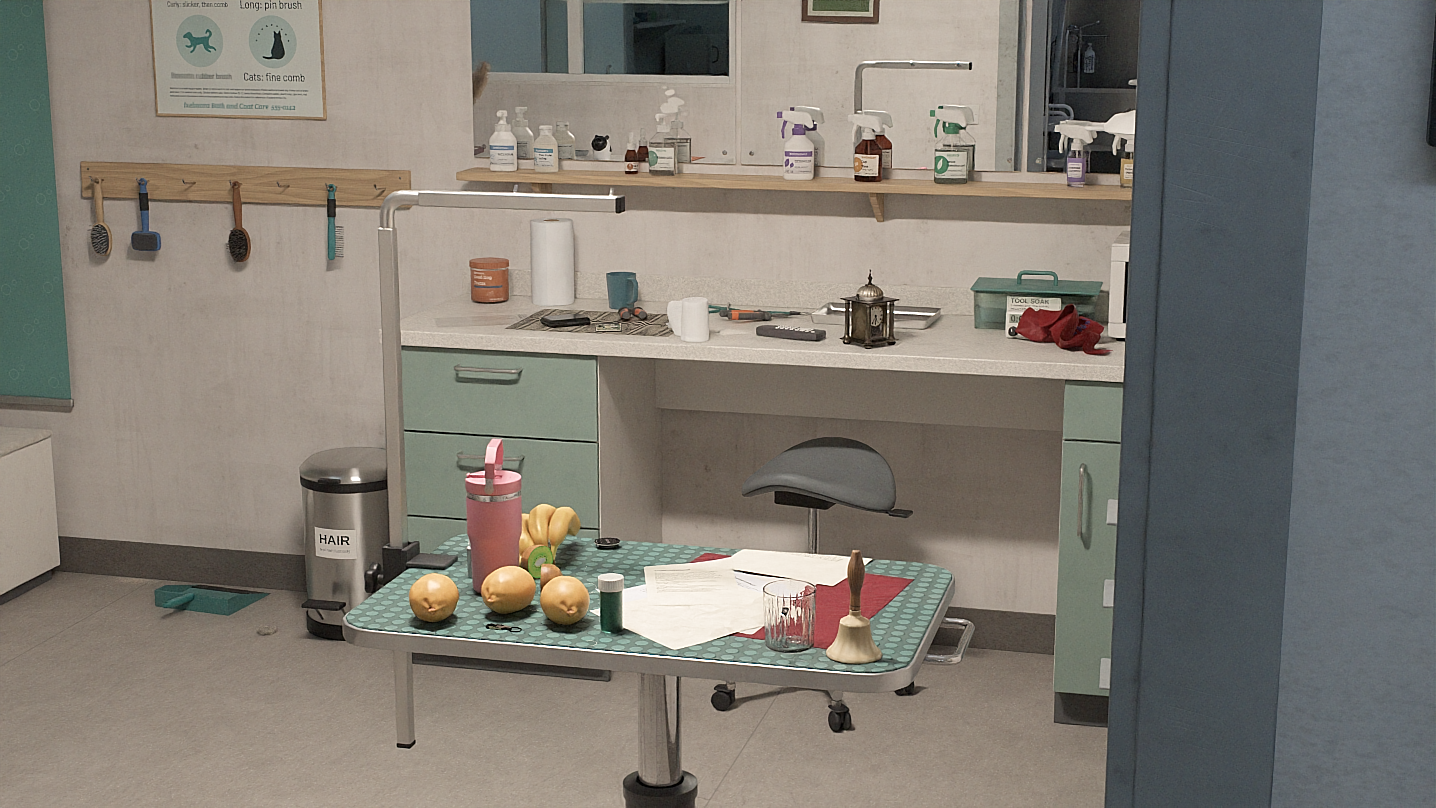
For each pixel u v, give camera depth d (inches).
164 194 224.36
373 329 222.41
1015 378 203.35
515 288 216.41
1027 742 187.45
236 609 224.36
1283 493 39.78
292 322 224.68
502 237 216.34
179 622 220.85
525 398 195.70
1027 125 200.03
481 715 194.00
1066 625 187.07
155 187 224.45
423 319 202.57
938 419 206.24
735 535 216.99
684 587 129.61
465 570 133.62
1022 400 203.65
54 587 232.98
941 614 126.94
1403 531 39.63
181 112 222.17
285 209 221.96
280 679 203.57
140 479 233.83
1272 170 38.52
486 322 200.95
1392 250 38.56
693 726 191.27
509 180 208.91
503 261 211.32
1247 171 38.64
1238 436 39.76
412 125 216.16
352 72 216.57
